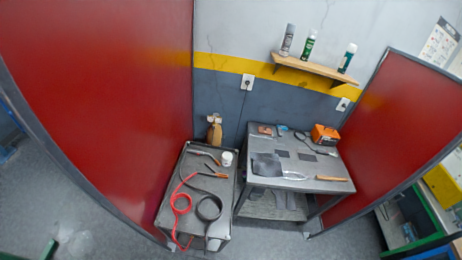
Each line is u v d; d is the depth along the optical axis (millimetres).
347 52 758
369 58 834
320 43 847
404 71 638
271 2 737
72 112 246
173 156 997
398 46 723
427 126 496
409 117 606
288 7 741
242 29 863
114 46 323
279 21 803
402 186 583
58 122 215
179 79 860
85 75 260
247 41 910
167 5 510
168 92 745
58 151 214
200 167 1001
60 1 153
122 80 390
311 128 1314
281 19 793
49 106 192
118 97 389
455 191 663
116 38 321
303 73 1001
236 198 1444
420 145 526
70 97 234
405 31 647
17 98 128
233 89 1154
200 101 1257
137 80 465
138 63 447
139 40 418
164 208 761
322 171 999
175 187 866
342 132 1211
